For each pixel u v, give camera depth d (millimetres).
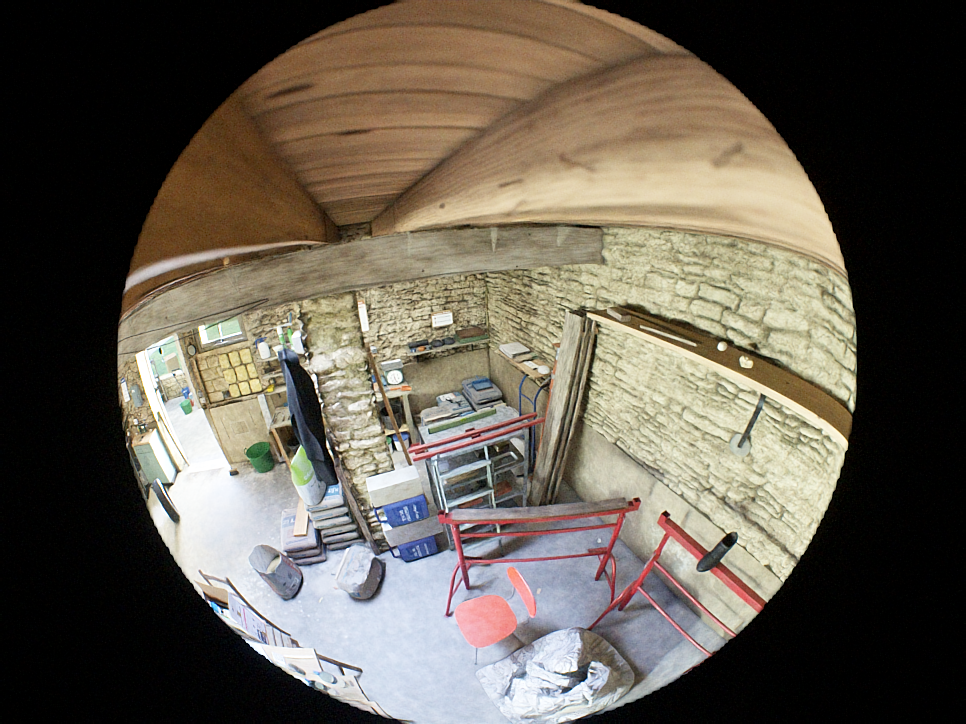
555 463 2818
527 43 212
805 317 942
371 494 2051
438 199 906
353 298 1728
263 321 3261
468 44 215
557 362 2612
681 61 148
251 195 314
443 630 1854
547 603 2048
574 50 222
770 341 1173
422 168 891
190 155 111
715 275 1387
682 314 1670
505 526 2846
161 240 109
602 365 2484
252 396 3431
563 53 229
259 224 362
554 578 2266
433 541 2470
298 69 178
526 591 1557
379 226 2575
